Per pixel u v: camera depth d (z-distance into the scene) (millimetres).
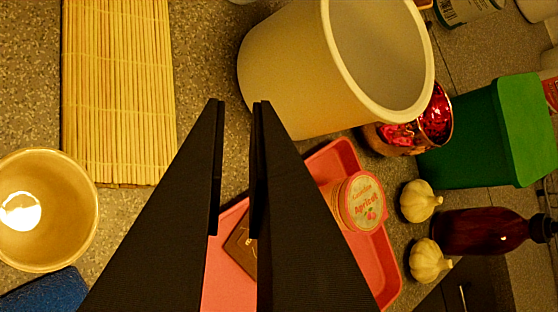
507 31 743
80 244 319
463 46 666
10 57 427
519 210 646
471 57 669
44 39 440
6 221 391
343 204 428
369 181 440
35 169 381
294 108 428
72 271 391
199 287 67
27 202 399
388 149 493
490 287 680
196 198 84
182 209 82
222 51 498
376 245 507
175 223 79
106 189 429
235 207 437
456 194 587
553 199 702
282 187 83
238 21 513
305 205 78
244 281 450
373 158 540
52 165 356
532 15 767
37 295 369
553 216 693
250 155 113
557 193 631
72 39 439
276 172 87
